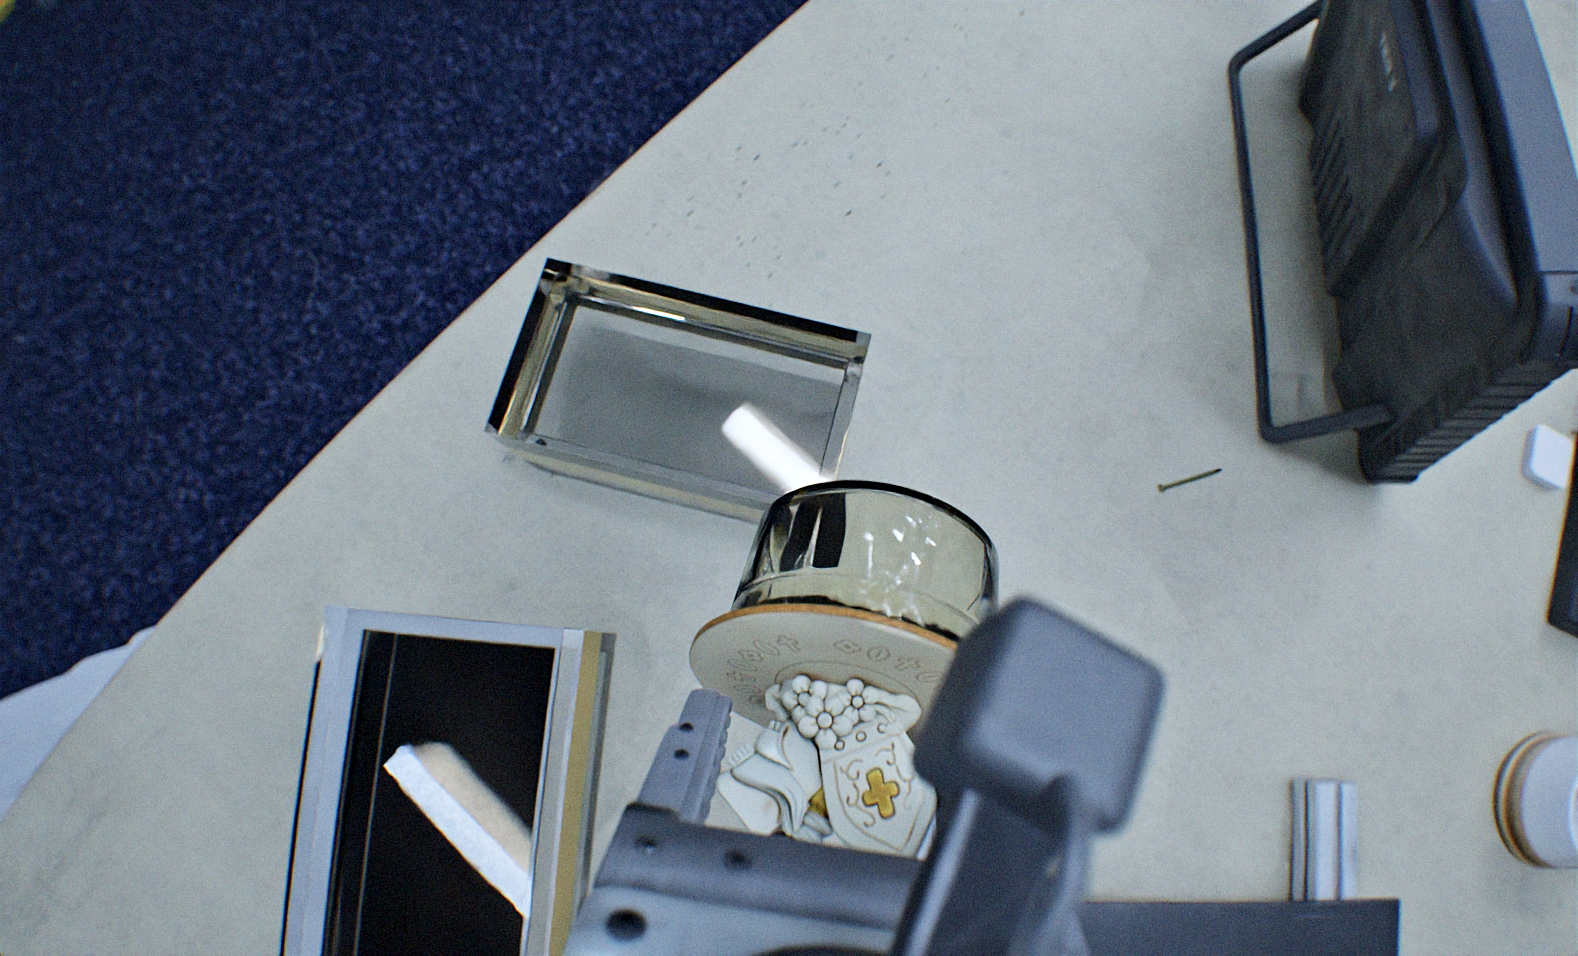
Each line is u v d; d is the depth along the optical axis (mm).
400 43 1628
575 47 1624
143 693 524
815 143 630
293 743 519
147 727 519
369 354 1461
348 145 1568
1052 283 604
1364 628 546
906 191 621
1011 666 79
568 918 455
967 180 624
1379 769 523
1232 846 511
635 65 1614
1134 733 78
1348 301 553
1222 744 527
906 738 198
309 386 1446
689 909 114
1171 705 533
